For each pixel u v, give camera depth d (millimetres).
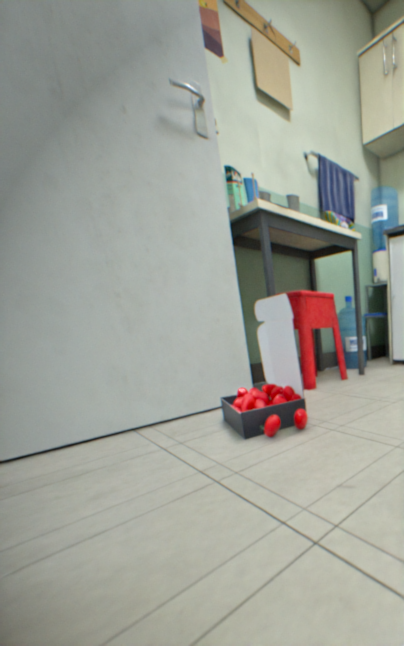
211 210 1270
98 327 1015
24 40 834
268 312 1190
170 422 1205
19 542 534
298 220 1542
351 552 477
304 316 1646
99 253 1000
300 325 1657
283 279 2066
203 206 1244
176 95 1132
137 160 1057
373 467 754
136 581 439
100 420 1042
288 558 470
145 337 1125
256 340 1943
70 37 903
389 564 450
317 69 2131
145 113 1063
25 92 844
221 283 1333
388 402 1361
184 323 1227
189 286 1229
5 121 821
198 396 1298
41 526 577
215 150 1261
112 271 1031
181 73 1138
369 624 361
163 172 1122
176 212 1168
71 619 385
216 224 1292
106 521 583
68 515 609
